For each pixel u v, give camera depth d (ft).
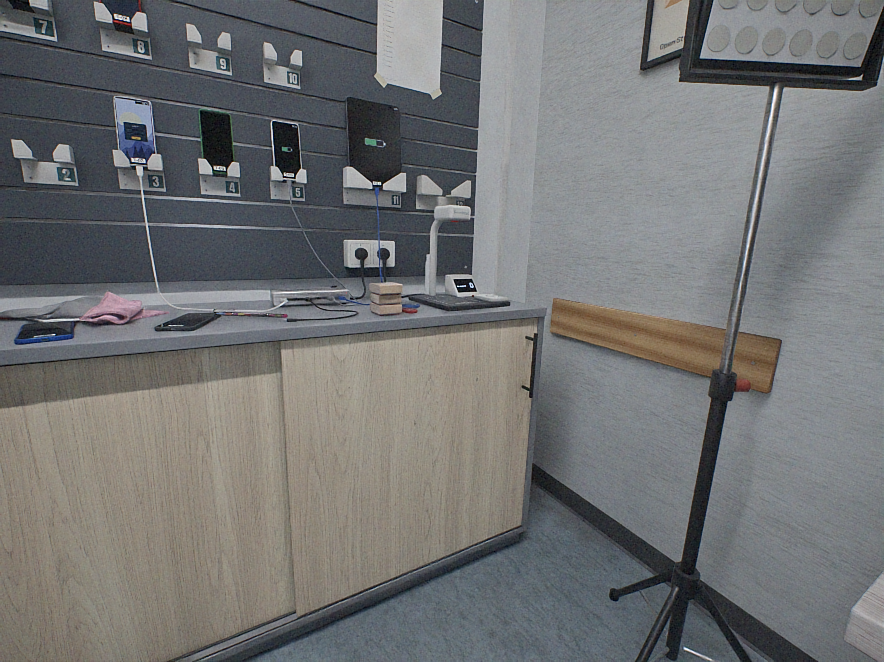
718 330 3.307
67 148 2.811
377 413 3.177
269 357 2.758
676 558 3.848
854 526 2.719
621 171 4.025
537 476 5.469
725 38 2.017
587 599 3.732
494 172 4.792
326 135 3.736
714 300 3.375
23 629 2.367
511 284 5.257
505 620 3.502
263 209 3.599
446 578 3.924
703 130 3.340
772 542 3.146
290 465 2.909
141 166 3.046
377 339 3.052
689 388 3.615
